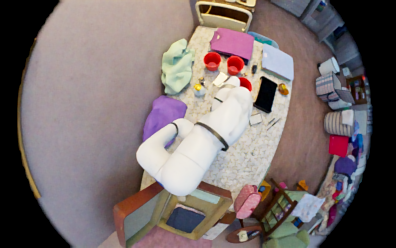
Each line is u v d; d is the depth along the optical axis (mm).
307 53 968
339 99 573
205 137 205
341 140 544
